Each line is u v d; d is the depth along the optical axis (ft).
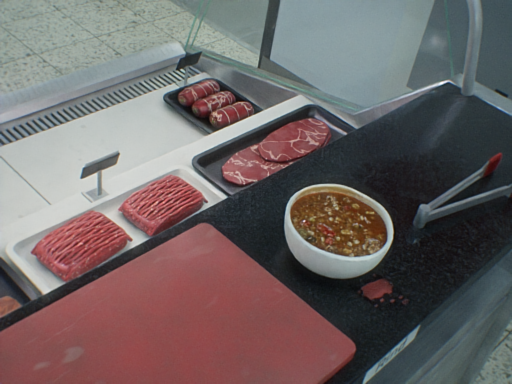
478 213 3.350
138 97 5.569
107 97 5.511
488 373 6.384
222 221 3.041
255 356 2.451
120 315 2.504
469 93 4.213
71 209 3.962
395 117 3.918
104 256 3.621
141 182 4.122
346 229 2.862
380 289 2.859
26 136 4.980
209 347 2.452
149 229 3.817
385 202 3.311
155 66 5.909
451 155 3.703
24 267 3.486
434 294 2.885
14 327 2.398
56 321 2.443
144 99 5.560
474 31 4.024
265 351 2.474
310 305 2.739
